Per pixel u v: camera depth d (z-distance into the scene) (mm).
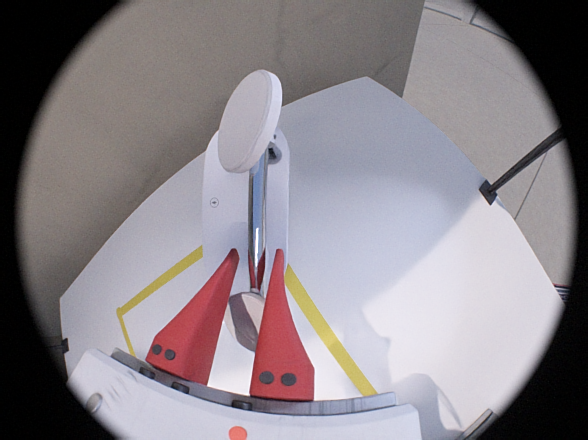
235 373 323
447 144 445
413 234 379
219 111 583
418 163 435
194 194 491
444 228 370
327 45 523
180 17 245
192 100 486
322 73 641
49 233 379
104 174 447
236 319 99
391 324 324
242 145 85
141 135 459
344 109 528
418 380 262
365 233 396
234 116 94
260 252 100
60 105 208
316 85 687
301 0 330
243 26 351
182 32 282
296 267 392
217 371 327
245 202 167
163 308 392
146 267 438
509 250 309
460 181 400
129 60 257
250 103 81
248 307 95
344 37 507
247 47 422
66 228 433
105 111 311
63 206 377
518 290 267
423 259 357
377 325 328
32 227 312
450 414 205
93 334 377
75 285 463
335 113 525
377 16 439
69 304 435
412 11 433
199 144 648
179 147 602
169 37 274
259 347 55
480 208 366
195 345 56
